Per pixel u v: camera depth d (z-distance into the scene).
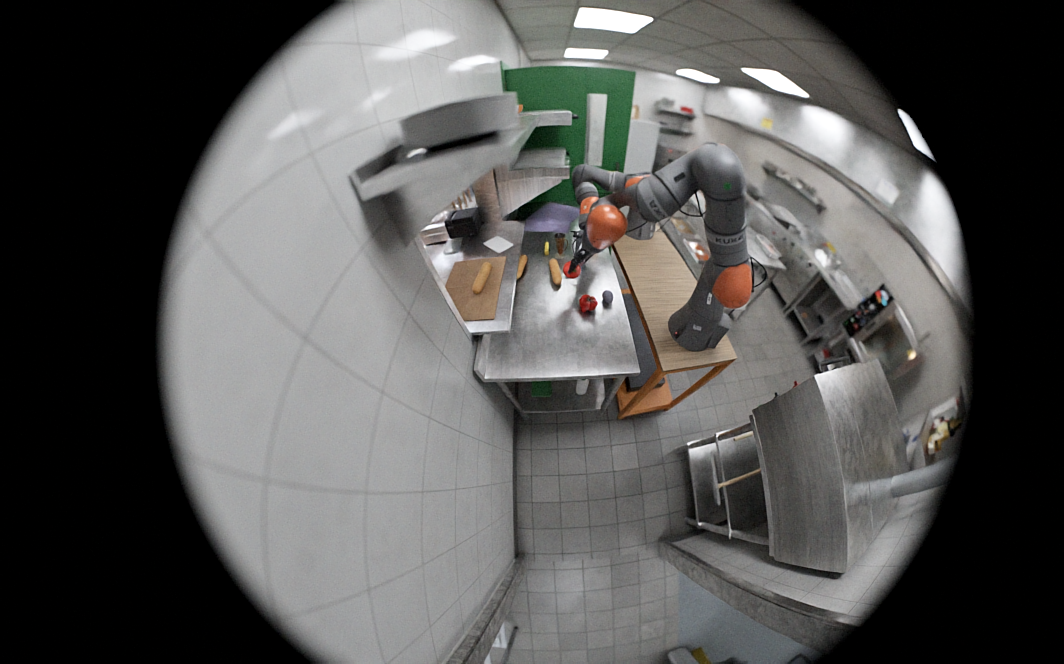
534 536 1.218
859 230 1.120
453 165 0.257
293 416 0.152
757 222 2.491
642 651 0.605
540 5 0.425
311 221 0.169
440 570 0.365
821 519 0.296
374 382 0.336
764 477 0.630
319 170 0.151
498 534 0.877
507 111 0.280
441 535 0.436
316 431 0.187
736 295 0.617
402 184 0.262
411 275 0.466
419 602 0.234
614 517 1.292
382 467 0.313
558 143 1.417
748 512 0.789
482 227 1.305
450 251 1.173
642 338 1.793
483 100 0.238
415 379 0.480
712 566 0.607
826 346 1.969
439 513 0.463
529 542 1.191
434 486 0.479
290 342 0.160
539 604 0.912
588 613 0.867
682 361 0.919
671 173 0.464
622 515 1.297
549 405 1.529
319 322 0.213
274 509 0.076
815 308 2.147
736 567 0.525
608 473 1.470
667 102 2.306
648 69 1.949
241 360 0.083
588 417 1.702
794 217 2.176
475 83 0.570
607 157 1.516
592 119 2.896
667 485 1.396
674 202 0.495
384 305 0.373
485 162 0.263
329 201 0.192
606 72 0.892
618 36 0.914
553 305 1.122
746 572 0.454
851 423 0.361
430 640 0.176
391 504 0.304
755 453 0.969
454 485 0.589
